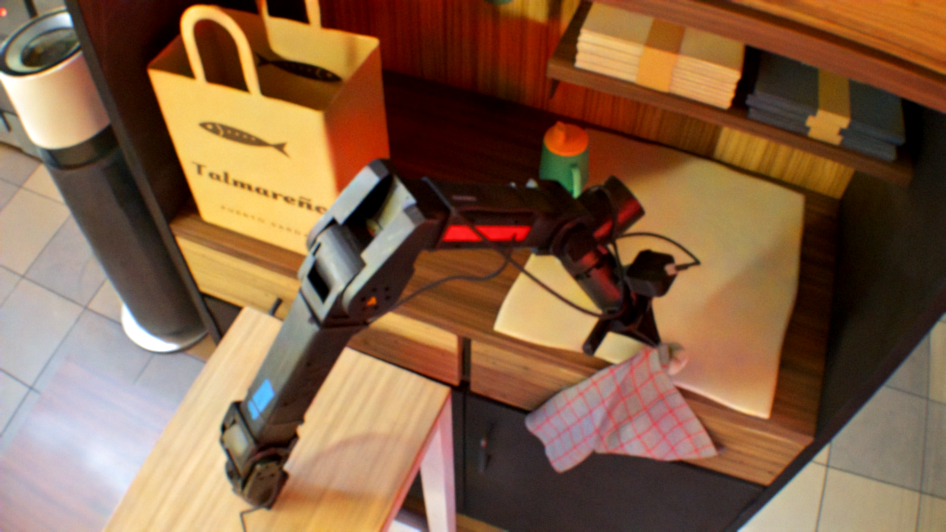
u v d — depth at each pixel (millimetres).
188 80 854
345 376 959
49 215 2277
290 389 707
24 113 1312
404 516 1729
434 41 1226
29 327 2011
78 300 2076
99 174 1489
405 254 630
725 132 1146
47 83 1255
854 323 884
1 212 2285
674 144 1206
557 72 895
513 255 1069
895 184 860
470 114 1245
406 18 1208
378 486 870
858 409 815
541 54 1168
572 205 793
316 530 834
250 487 773
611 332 928
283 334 705
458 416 1224
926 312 656
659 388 938
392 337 1093
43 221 2261
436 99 1267
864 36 495
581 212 786
